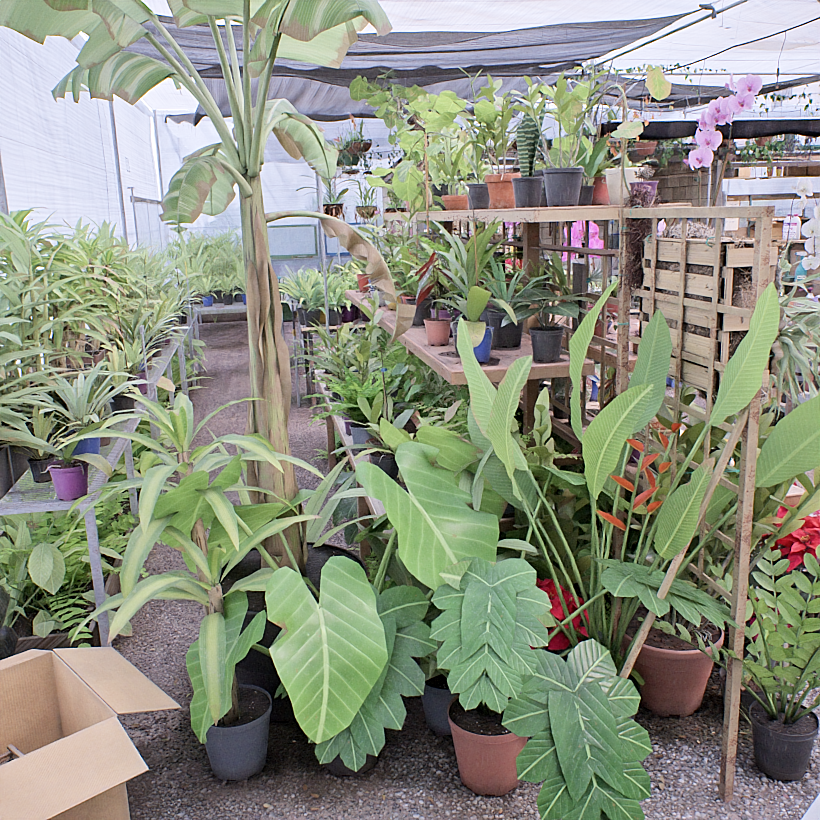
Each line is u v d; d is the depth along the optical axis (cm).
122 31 238.2
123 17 248.7
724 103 290.8
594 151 328.1
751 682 288.3
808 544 297.1
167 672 326.4
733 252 228.8
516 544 242.3
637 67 993.2
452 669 191.3
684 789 252.1
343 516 420.1
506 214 314.3
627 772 207.6
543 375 297.6
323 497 338.7
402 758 270.6
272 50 250.1
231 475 251.7
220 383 895.6
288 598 201.1
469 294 293.9
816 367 271.1
